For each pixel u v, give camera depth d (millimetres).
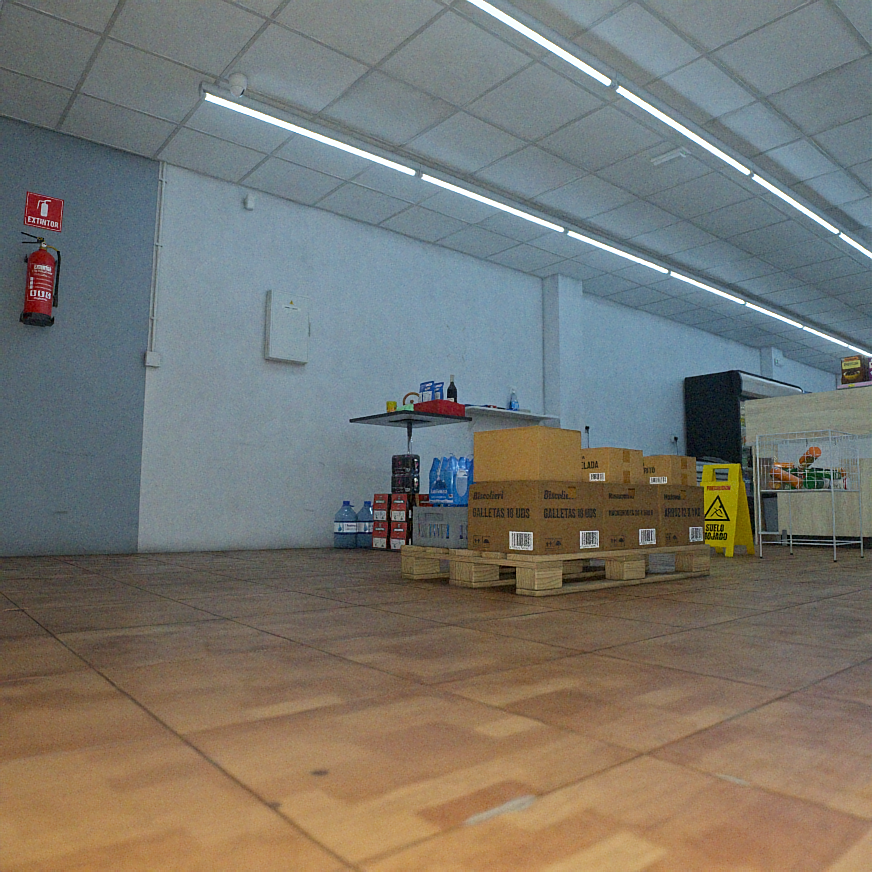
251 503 4797
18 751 851
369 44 3383
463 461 4776
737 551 4856
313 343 5209
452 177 4778
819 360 10671
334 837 653
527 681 1260
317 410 5188
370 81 3693
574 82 3675
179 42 3348
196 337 4634
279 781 788
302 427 5097
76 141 4217
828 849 616
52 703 1066
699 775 807
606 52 3422
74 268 4166
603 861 608
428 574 3020
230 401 4755
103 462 4196
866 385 6435
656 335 8189
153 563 3609
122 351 4318
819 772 804
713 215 5375
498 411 6093
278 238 5084
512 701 1129
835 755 859
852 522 5129
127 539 4252
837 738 923
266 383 4939
